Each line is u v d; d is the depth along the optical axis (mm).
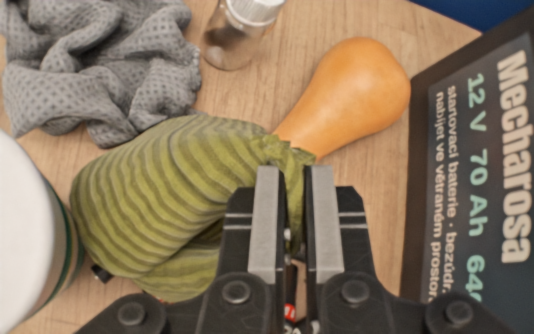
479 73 290
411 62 386
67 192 284
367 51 296
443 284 290
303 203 112
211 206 137
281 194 108
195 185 131
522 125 246
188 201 134
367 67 292
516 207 241
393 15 391
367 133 316
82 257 248
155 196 136
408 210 348
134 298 84
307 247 99
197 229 148
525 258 226
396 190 356
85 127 295
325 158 342
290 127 304
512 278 232
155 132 227
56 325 265
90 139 294
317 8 367
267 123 334
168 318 86
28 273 102
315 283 91
